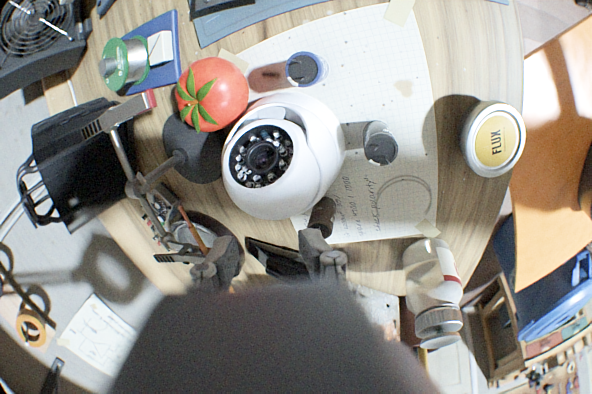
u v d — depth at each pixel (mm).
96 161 155
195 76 106
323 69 104
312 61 98
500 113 92
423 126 134
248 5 105
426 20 90
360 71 123
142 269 337
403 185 166
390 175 164
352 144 156
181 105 123
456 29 86
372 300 247
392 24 98
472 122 102
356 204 188
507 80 90
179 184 229
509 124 92
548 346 500
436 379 1136
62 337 129
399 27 98
